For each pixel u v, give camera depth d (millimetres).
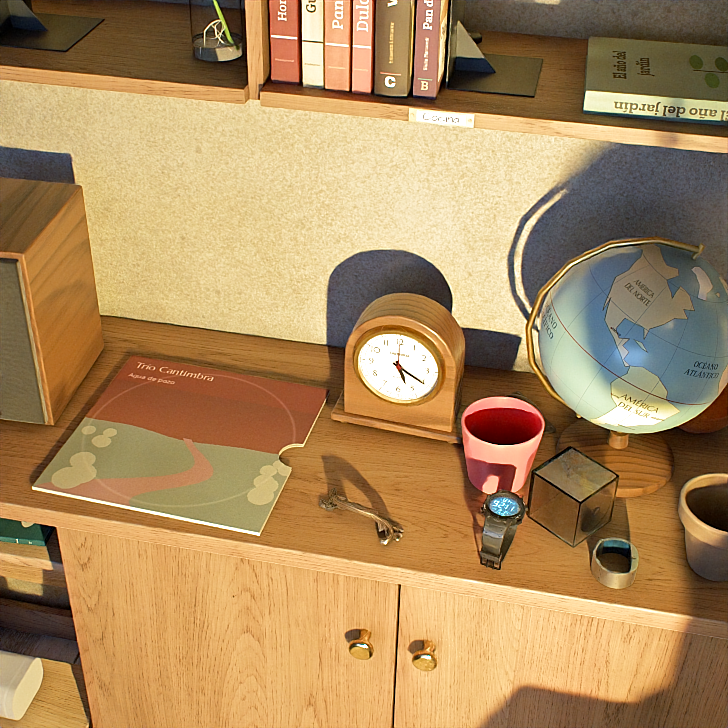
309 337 1801
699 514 1423
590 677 1461
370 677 1551
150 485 1517
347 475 1547
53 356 1587
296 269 1735
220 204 1699
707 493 1417
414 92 1278
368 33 1247
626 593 1380
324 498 1509
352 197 1646
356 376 1588
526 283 1665
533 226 1611
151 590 1545
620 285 1364
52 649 2291
